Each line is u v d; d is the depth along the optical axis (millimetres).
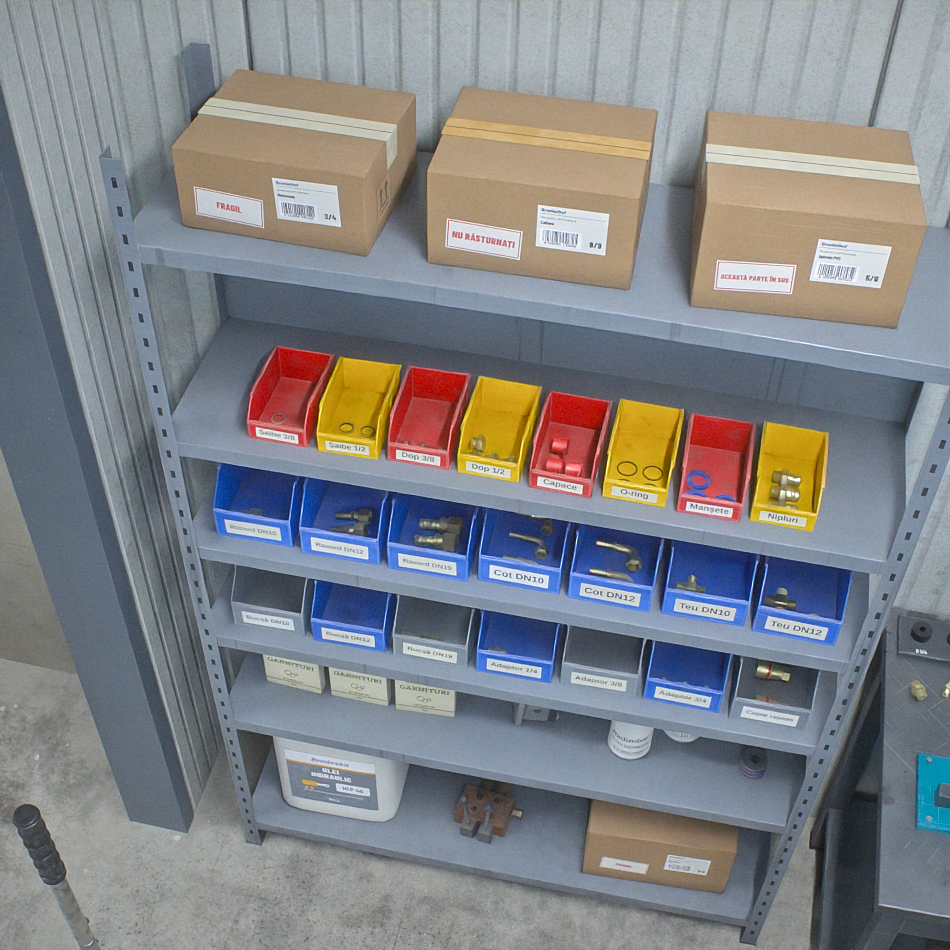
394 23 2032
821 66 1936
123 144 2288
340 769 3071
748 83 1982
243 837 3324
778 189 1783
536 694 2600
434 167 1834
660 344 2341
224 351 2439
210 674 2784
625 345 2359
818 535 2161
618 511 2187
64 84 2037
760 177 1802
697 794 2801
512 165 1842
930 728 2525
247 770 3457
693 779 2826
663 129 2071
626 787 2810
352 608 2729
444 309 2387
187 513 2408
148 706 2908
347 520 2524
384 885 3245
